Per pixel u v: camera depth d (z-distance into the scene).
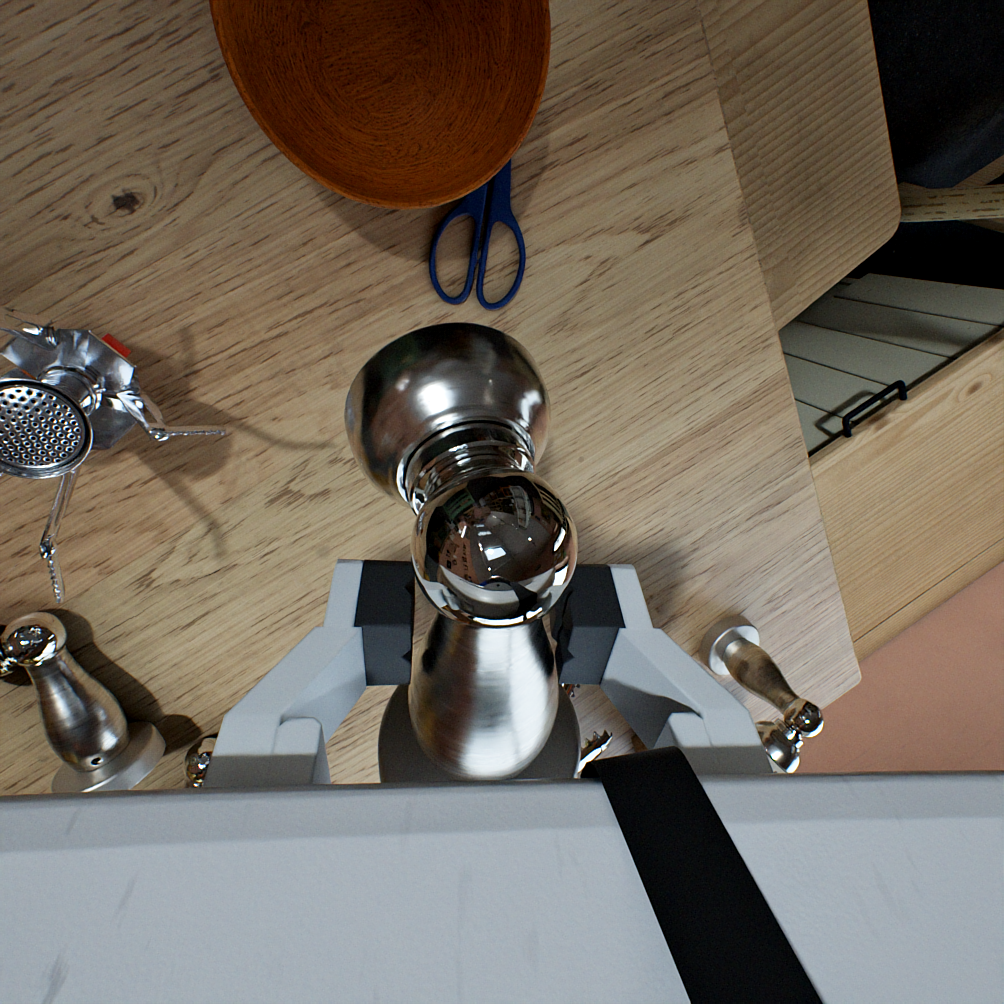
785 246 0.712
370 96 0.265
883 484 0.934
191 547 0.323
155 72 0.245
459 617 0.088
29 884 0.064
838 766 0.990
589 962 0.064
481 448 0.096
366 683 0.115
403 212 0.294
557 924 0.066
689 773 0.080
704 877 0.069
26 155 0.241
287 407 0.312
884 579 1.029
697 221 0.347
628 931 0.066
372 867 0.068
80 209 0.253
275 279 0.287
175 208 0.264
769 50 0.617
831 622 0.537
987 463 0.999
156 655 0.339
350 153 0.259
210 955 0.061
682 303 0.365
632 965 0.064
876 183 0.721
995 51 1.227
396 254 0.301
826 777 0.083
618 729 0.496
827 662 0.559
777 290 0.732
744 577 0.476
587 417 0.373
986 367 0.909
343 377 0.315
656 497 0.416
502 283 0.324
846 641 0.556
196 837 0.069
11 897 0.063
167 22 0.240
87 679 0.312
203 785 0.081
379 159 0.264
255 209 0.274
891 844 0.076
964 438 0.956
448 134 0.270
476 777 0.125
